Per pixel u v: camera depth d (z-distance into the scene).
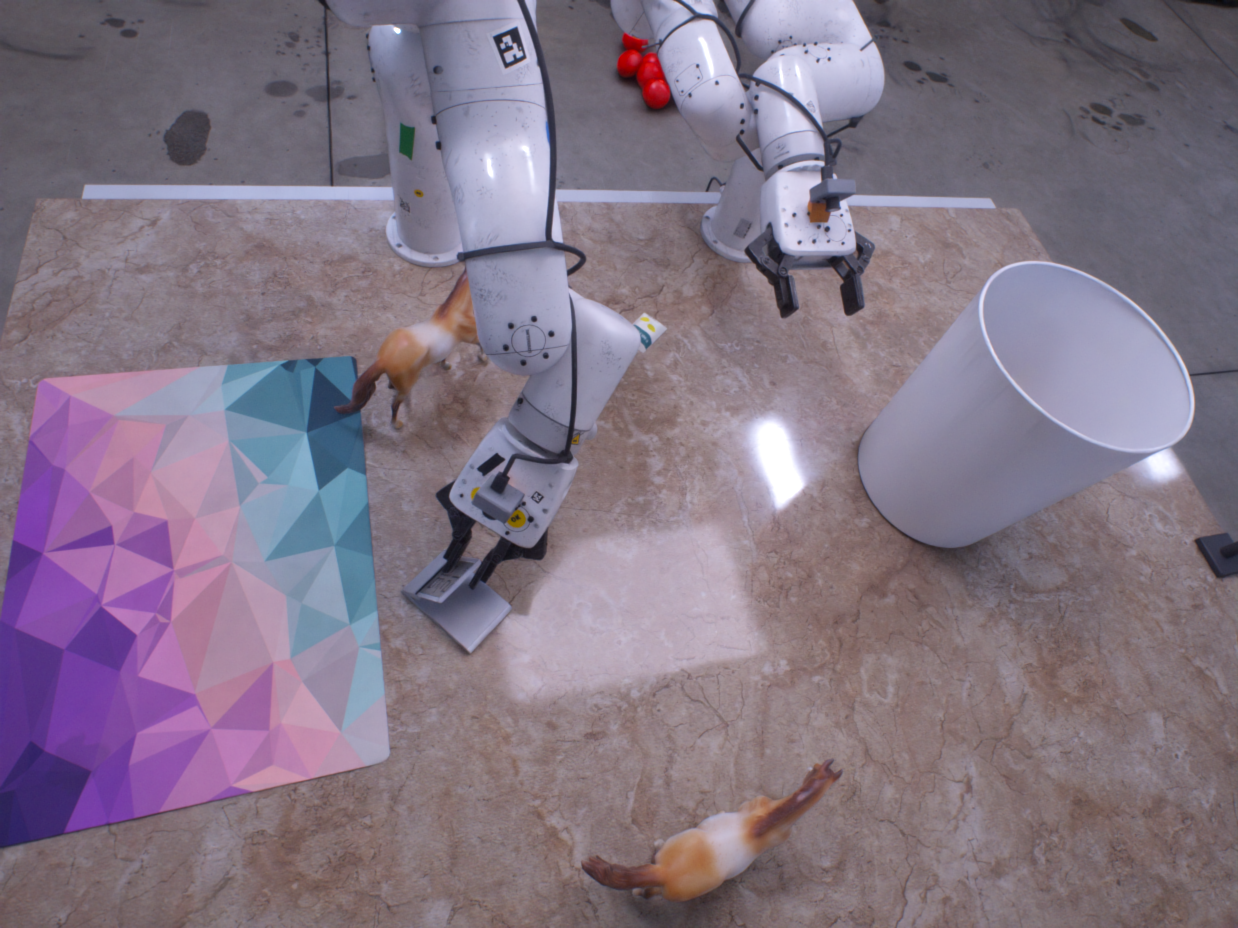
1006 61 3.180
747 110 0.815
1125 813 0.798
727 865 0.578
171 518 0.738
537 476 0.652
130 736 0.636
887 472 0.887
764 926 0.668
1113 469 0.700
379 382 0.874
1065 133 2.967
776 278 0.772
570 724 0.723
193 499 0.753
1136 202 2.812
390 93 0.764
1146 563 0.985
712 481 0.903
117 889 0.582
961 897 0.717
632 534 0.843
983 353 0.699
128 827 0.605
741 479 0.914
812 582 0.861
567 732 0.719
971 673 0.845
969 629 0.874
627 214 1.116
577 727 0.723
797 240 0.766
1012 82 3.092
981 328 0.703
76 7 2.109
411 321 0.929
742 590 0.837
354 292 0.933
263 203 0.976
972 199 1.341
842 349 1.067
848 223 0.789
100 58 2.024
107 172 1.826
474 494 0.668
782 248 0.765
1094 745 0.832
